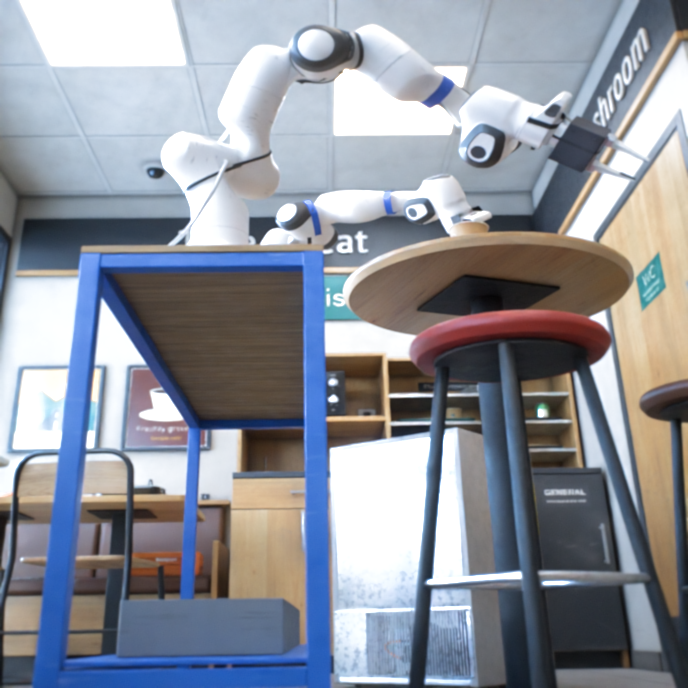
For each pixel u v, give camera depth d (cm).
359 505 281.4
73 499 132.5
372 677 258.4
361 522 278.8
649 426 331.9
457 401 434.0
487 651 246.5
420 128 441.6
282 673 122.9
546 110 169.3
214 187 172.7
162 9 354.1
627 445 355.0
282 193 506.0
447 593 252.7
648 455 333.4
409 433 437.0
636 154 170.0
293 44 170.7
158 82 401.9
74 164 470.9
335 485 289.8
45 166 472.4
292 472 380.3
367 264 195.7
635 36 334.7
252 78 176.1
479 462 273.0
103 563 285.0
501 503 187.7
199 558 383.7
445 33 372.1
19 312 473.2
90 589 369.7
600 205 385.5
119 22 361.2
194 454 264.5
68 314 473.1
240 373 221.9
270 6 354.2
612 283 203.9
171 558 383.6
